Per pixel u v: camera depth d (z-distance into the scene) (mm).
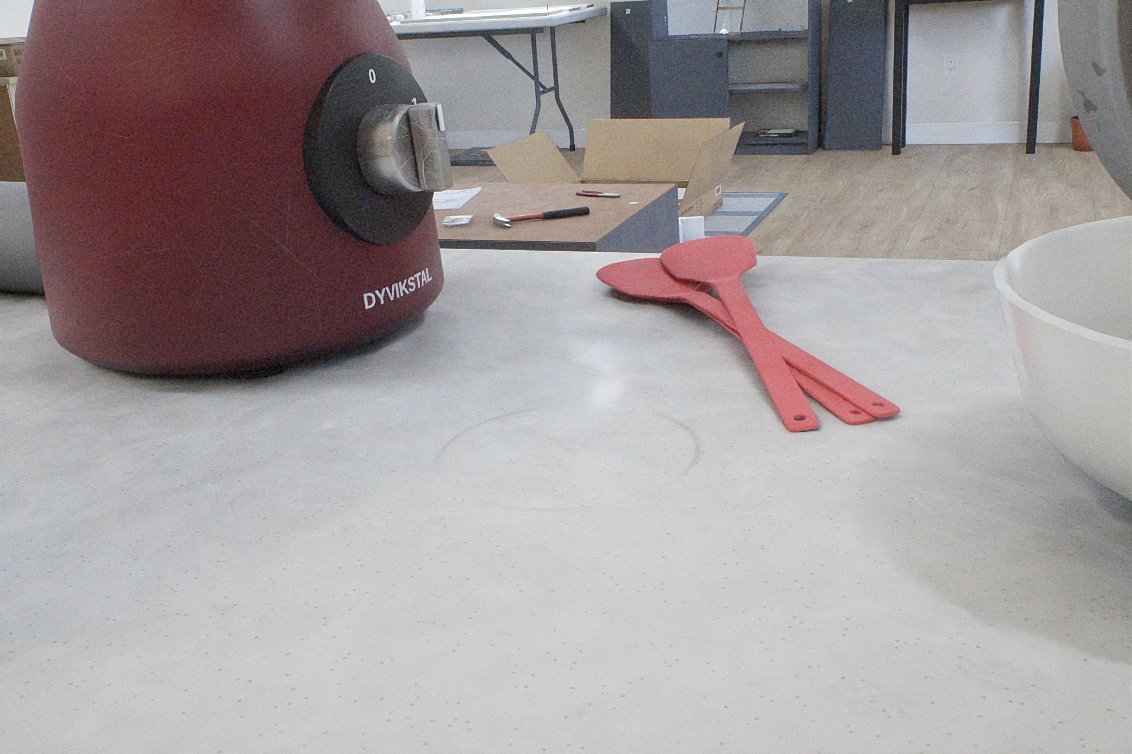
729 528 320
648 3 5997
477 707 252
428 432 399
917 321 472
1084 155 5473
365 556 319
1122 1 103
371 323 469
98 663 279
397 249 475
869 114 5957
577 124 6661
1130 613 268
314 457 386
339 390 444
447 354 475
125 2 422
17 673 277
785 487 340
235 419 423
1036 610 272
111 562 327
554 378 440
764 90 5953
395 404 426
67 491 374
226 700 261
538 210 3736
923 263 550
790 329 474
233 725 252
